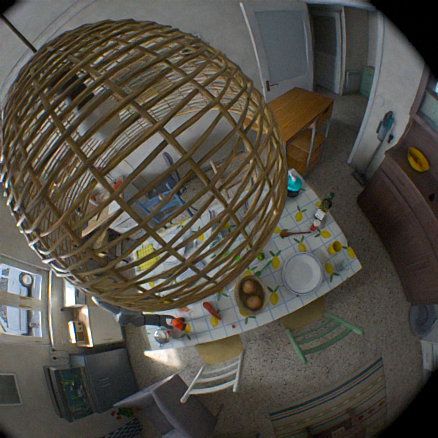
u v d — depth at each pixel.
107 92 0.060
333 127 1.819
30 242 0.100
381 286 0.871
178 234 0.099
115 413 0.942
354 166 1.433
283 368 1.031
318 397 0.678
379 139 0.765
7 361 0.478
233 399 1.034
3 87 0.455
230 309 0.891
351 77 1.451
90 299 1.662
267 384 1.004
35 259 1.422
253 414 0.855
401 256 0.707
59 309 1.432
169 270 0.114
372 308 0.844
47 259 0.108
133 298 0.140
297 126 0.963
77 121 0.059
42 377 0.702
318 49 1.519
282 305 0.777
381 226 0.965
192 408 0.807
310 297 0.723
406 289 0.609
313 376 0.845
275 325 1.280
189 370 1.364
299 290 0.751
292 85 1.323
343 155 1.597
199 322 0.925
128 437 0.773
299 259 0.825
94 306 1.661
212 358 1.017
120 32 0.053
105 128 0.171
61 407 0.527
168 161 1.655
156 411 0.844
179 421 0.626
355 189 1.382
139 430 0.968
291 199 1.009
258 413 0.844
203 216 1.245
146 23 0.062
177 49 0.067
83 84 0.125
